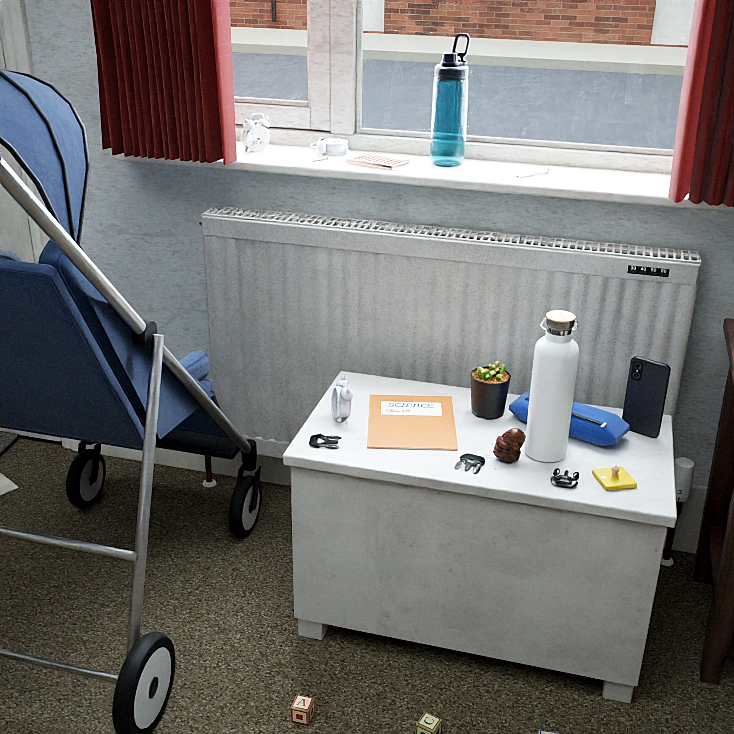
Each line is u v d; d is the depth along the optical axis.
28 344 1.409
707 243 1.778
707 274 1.803
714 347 1.860
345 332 1.956
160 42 1.785
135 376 1.511
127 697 1.468
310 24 1.965
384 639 1.791
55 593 1.897
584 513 1.490
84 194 1.326
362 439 1.652
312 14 1.955
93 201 2.099
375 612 1.708
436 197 1.882
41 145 1.237
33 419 1.612
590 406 1.680
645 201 1.742
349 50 1.954
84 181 1.327
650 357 1.806
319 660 1.737
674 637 1.809
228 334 2.041
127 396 1.528
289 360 2.022
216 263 1.969
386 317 1.921
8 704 1.627
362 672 1.711
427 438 1.650
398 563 1.646
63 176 1.274
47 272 1.252
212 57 1.809
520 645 1.651
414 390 1.829
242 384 2.087
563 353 1.501
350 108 2.006
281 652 1.754
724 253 1.778
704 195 1.662
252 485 2.057
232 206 2.012
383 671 1.714
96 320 1.383
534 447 1.586
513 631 1.642
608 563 1.530
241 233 1.922
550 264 1.775
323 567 1.696
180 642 1.774
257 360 2.049
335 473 1.601
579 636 1.608
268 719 1.606
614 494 1.504
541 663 1.655
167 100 1.835
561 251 1.760
